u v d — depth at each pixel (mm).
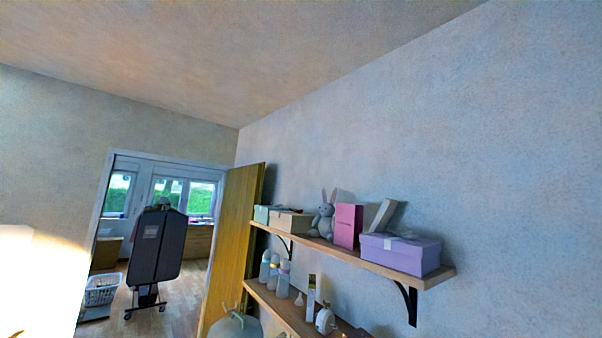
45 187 1370
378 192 820
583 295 422
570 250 444
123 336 2375
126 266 4308
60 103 1436
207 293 1943
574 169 458
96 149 1533
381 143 847
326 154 1094
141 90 1497
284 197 1333
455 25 703
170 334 2477
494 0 628
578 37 486
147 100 1670
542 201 486
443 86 699
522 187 515
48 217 1369
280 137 1508
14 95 1316
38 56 1182
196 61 1088
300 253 1120
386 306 721
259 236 1499
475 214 577
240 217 1500
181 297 3316
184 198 5460
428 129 713
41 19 893
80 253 1448
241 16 781
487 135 586
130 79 1349
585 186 443
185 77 1260
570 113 476
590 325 410
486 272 539
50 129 1400
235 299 1317
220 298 1570
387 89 869
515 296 493
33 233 1327
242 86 1303
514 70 565
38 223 1342
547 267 464
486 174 573
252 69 1113
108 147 1570
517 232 508
